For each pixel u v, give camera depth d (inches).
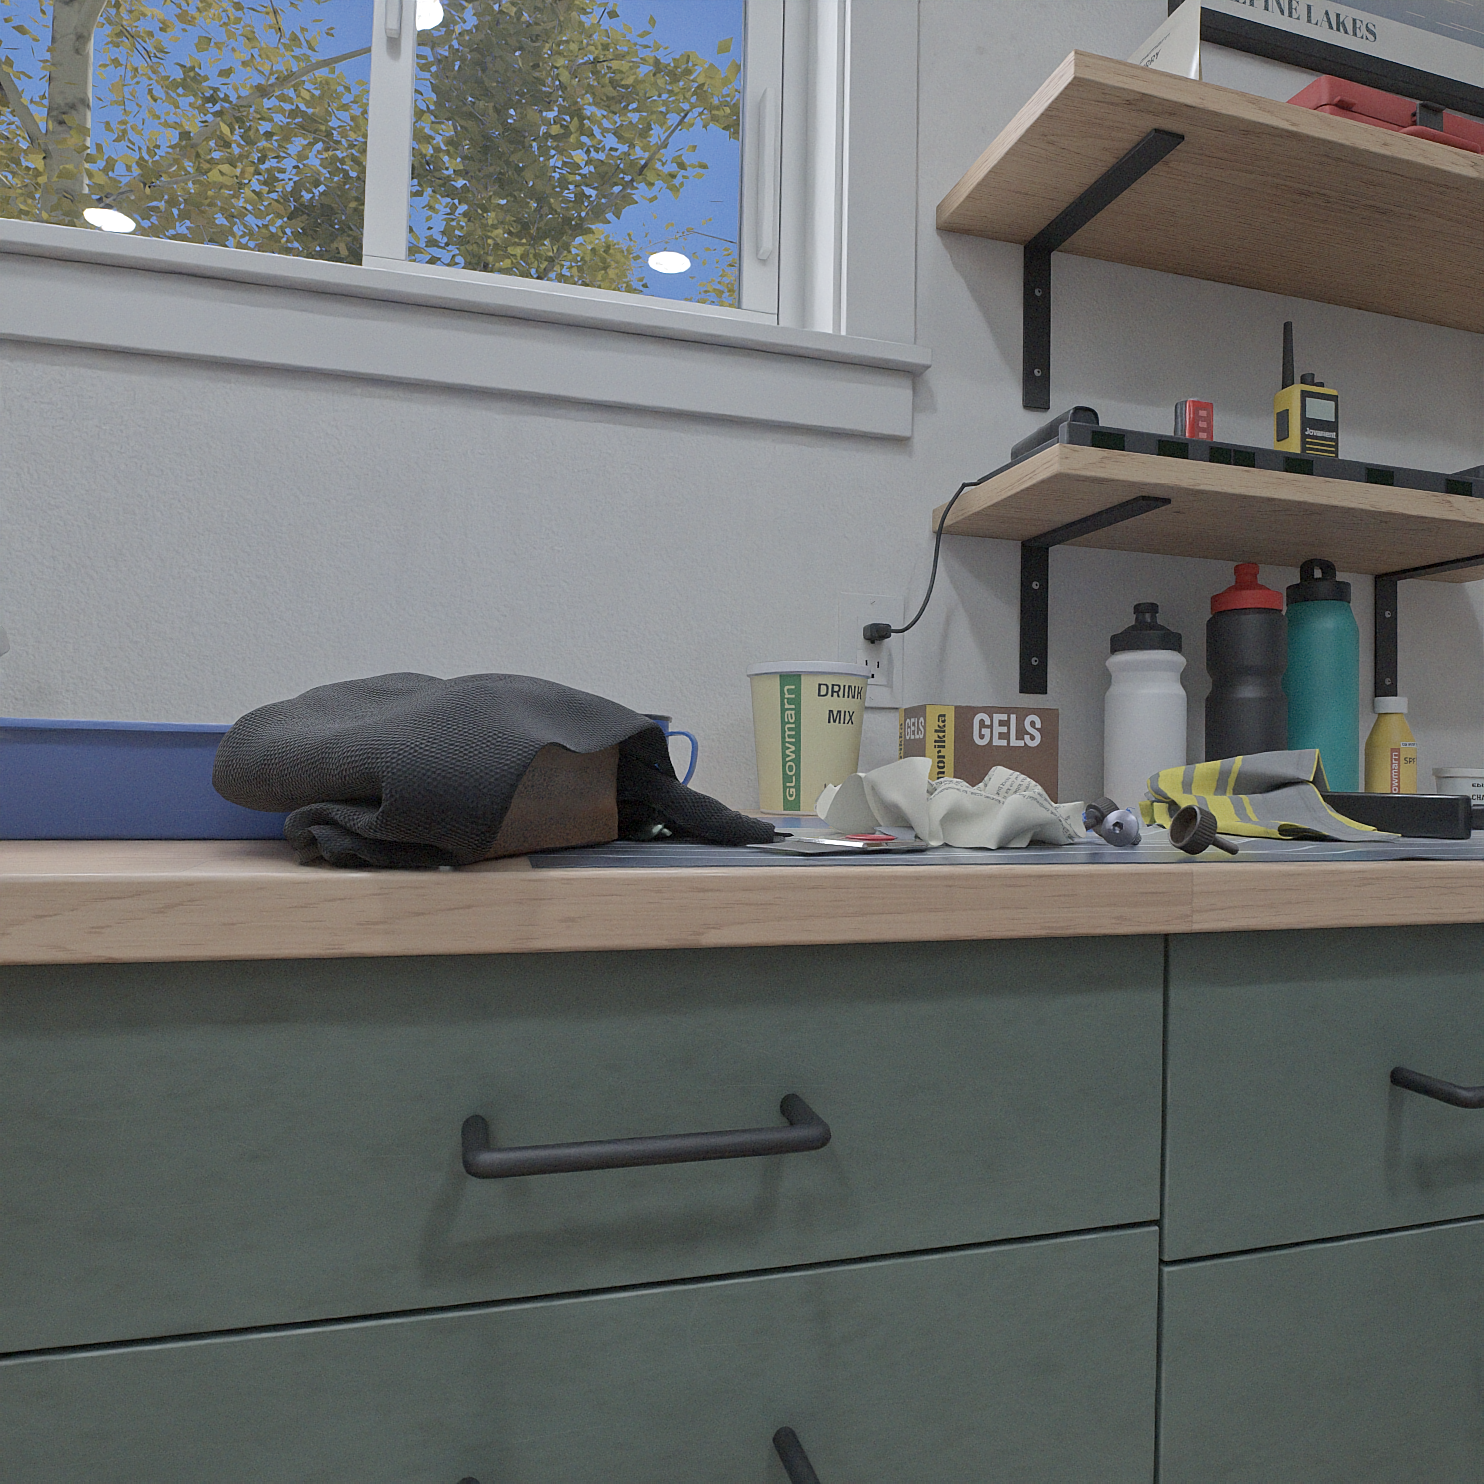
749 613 38.74
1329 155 35.40
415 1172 14.94
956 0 41.76
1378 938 19.95
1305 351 46.32
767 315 42.85
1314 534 39.44
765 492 39.02
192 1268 14.09
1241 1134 18.96
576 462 37.06
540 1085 15.46
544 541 36.68
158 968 14.07
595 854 17.19
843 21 40.34
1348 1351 19.57
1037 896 16.76
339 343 34.38
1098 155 35.86
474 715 14.77
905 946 17.16
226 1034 14.28
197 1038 14.18
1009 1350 17.55
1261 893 18.00
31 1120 13.60
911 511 40.68
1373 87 47.79
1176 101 32.84
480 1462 15.10
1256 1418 18.95
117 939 13.07
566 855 16.88
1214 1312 18.73
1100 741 42.86
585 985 15.68
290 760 14.95
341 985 14.72
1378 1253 19.81
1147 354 43.93
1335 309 46.86
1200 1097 18.73
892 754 40.24
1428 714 47.87
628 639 37.45
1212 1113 18.79
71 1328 13.67
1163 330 44.19
